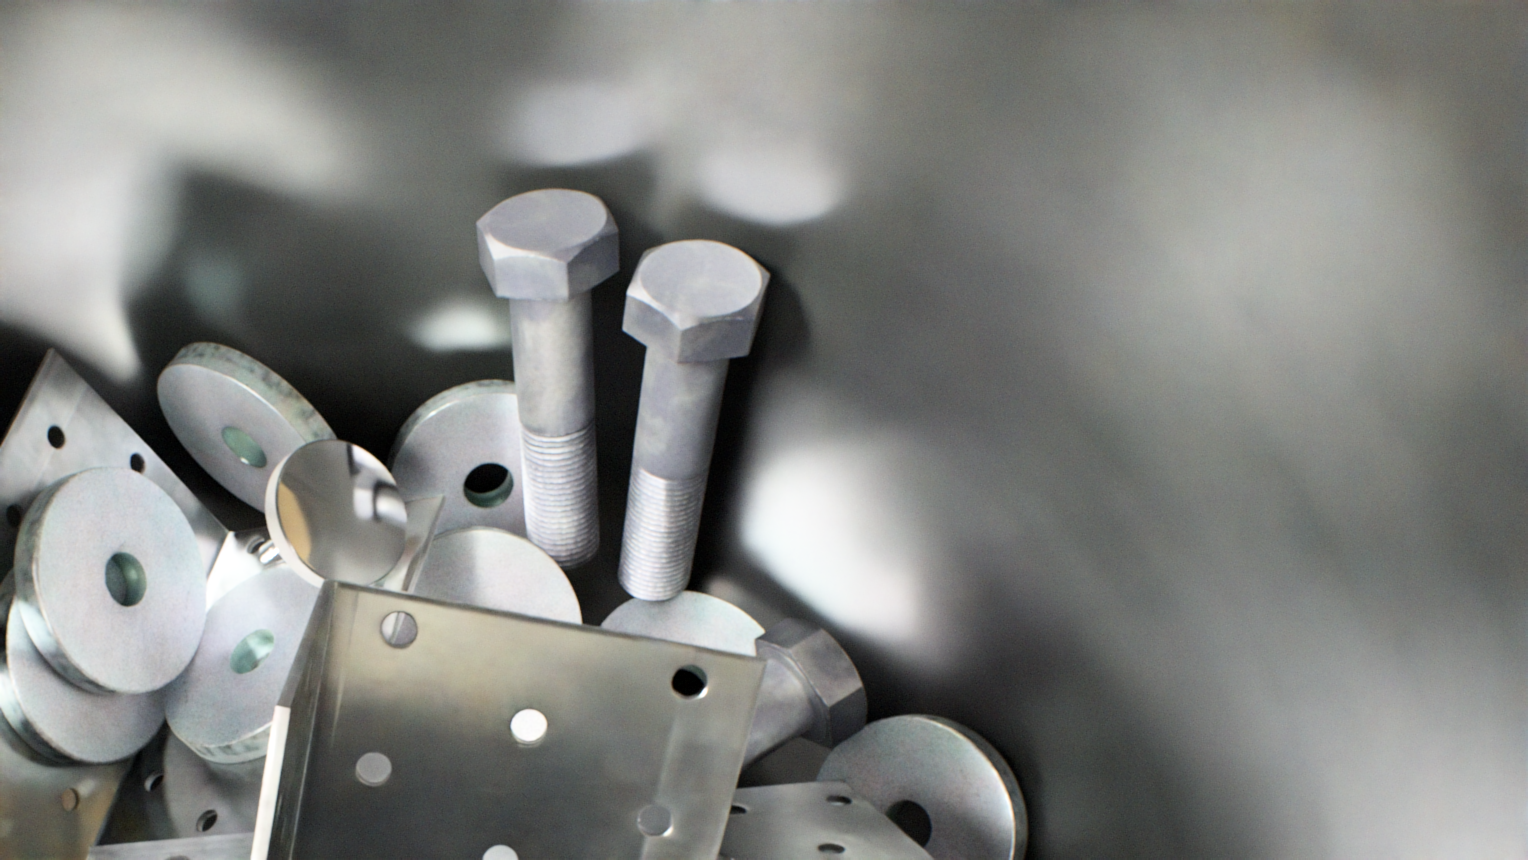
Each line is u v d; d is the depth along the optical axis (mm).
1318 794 261
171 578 341
